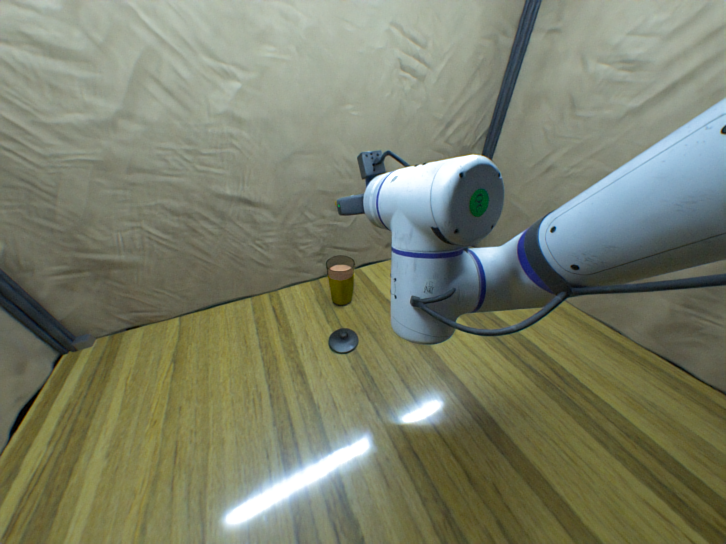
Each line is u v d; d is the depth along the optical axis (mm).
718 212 147
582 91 638
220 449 461
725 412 519
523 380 574
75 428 490
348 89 613
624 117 586
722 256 167
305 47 536
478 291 323
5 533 374
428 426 493
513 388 558
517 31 705
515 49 725
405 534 372
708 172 145
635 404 531
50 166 465
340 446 465
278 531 374
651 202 171
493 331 262
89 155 483
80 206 512
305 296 813
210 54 478
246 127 565
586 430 489
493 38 699
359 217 838
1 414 483
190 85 488
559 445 468
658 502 404
